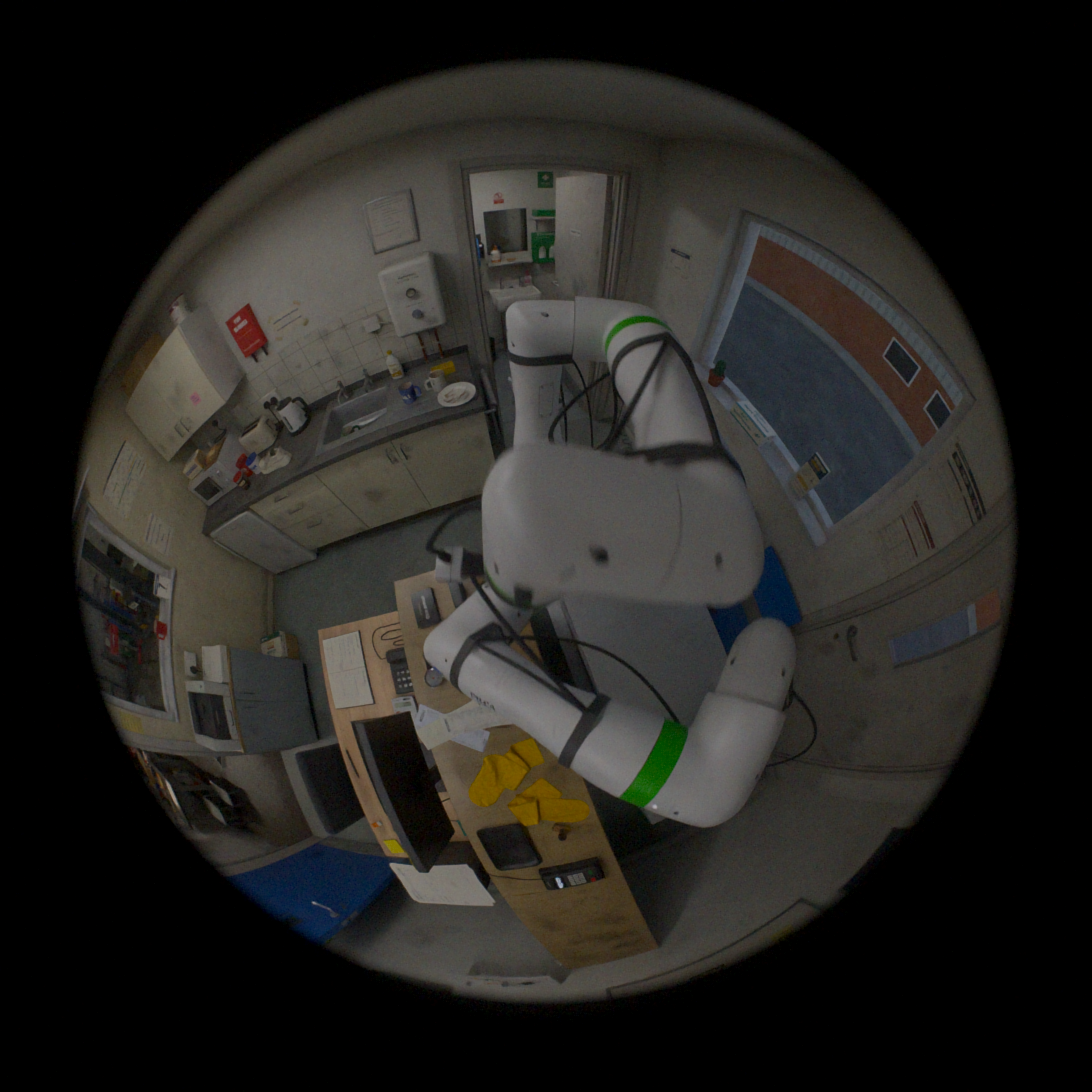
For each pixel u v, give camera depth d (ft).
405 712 2.572
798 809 2.129
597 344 1.381
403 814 1.515
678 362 0.983
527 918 1.075
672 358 0.985
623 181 2.317
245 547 4.572
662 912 1.292
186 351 1.268
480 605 1.523
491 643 1.354
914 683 1.024
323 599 5.912
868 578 2.064
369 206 1.807
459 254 3.272
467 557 1.072
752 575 0.604
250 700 3.110
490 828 1.714
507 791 1.950
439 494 6.036
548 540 0.528
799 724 3.225
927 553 1.112
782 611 3.446
